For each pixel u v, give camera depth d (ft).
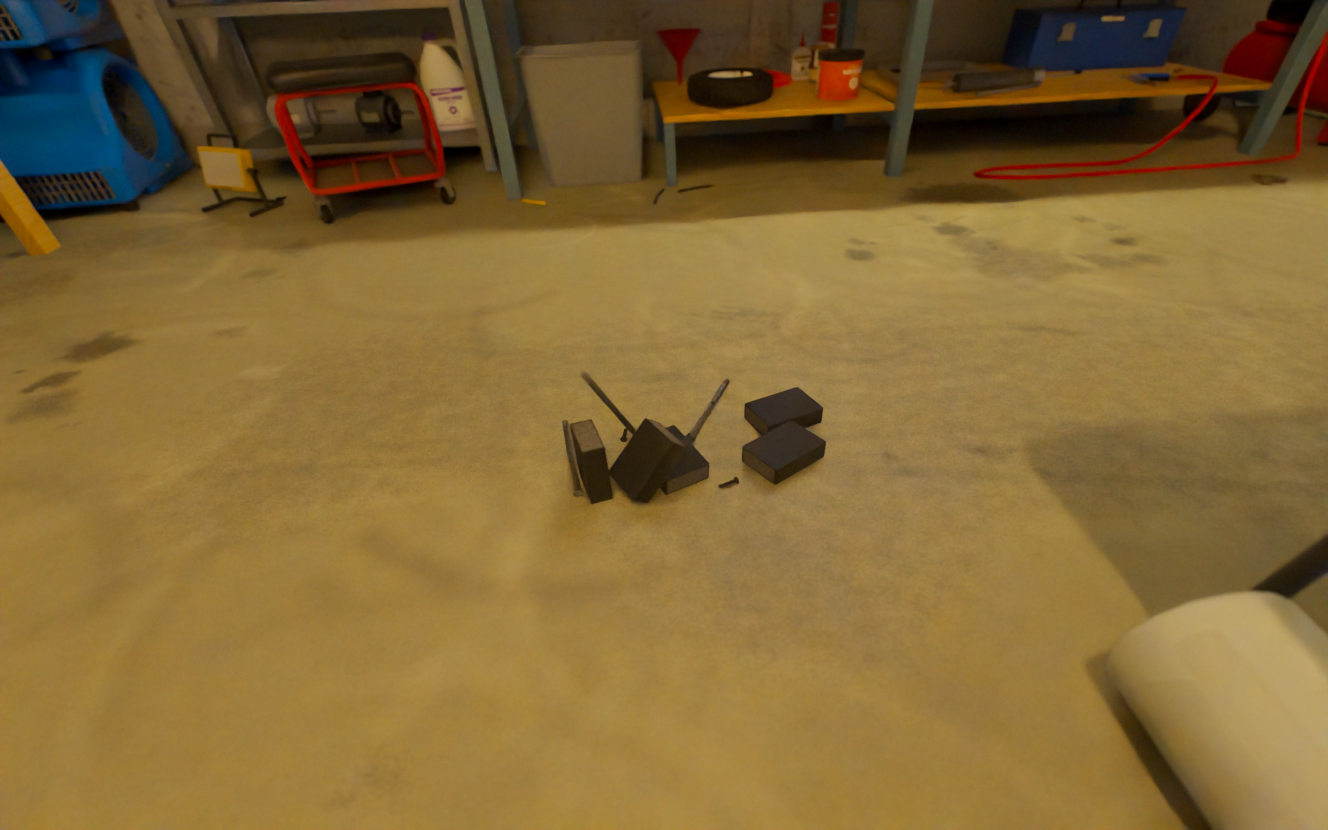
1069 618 2.235
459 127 7.039
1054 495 2.725
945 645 2.167
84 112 6.062
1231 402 3.211
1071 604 2.282
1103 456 2.916
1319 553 1.765
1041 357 3.611
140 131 6.821
